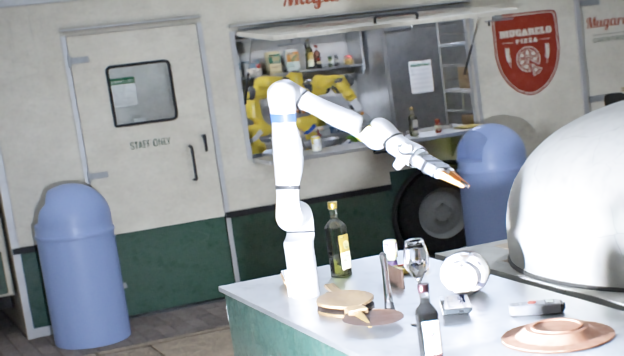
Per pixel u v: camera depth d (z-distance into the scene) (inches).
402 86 388.67
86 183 289.01
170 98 384.45
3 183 281.01
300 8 306.44
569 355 109.66
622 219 129.65
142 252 296.79
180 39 294.58
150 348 267.48
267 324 142.64
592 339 112.91
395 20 294.84
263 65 396.01
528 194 142.69
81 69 285.58
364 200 320.04
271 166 308.12
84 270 270.06
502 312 127.46
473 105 332.47
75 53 284.58
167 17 292.63
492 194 301.88
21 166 282.45
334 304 133.34
